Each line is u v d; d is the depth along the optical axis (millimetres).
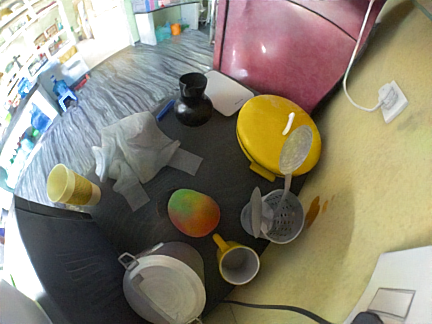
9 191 746
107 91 1573
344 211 172
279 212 301
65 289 85
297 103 563
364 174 165
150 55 1890
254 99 373
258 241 339
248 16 364
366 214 121
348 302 59
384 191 103
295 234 230
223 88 484
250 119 342
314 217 243
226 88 485
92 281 148
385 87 103
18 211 80
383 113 137
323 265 141
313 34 276
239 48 528
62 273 104
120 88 1589
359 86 299
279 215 331
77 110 1460
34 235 96
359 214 136
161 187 373
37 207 139
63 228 182
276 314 134
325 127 497
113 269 223
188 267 181
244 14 364
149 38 1901
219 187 381
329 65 329
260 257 320
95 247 232
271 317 135
